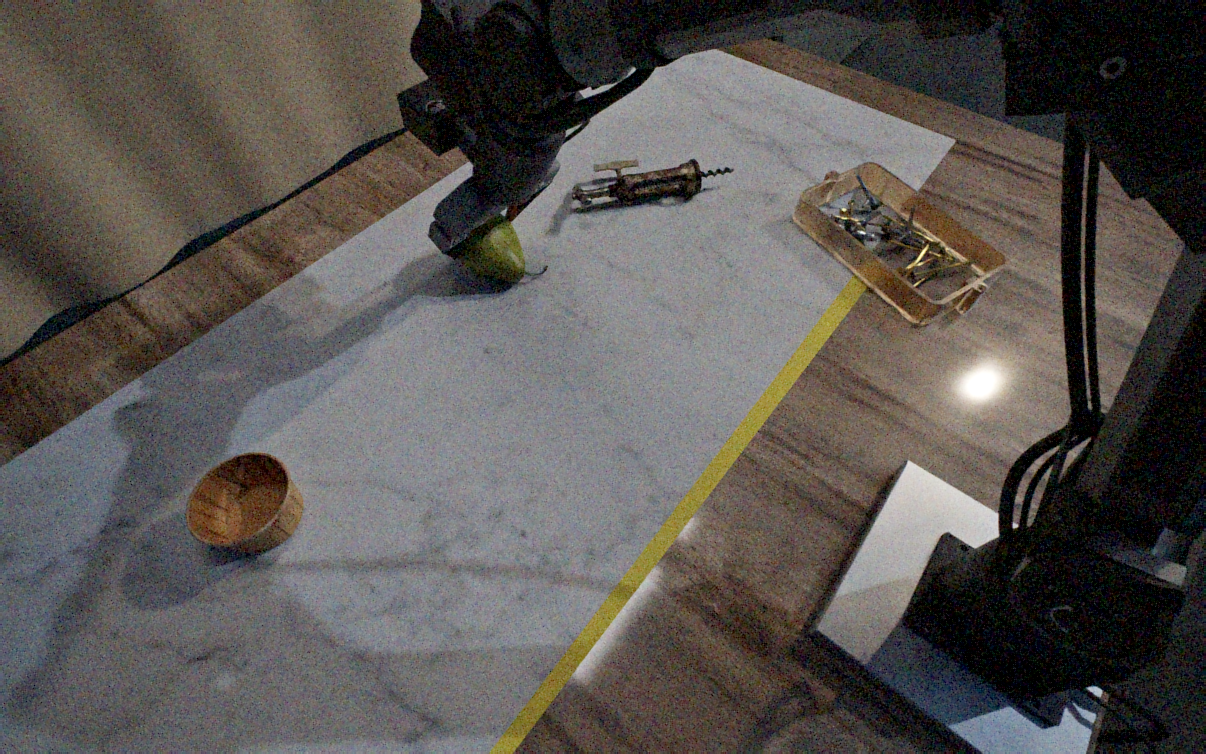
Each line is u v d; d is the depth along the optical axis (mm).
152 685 383
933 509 439
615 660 394
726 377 527
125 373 528
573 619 408
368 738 367
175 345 547
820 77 827
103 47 484
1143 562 239
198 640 399
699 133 745
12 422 498
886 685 373
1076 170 242
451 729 370
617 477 470
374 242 626
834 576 427
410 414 503
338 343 547
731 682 387
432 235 485
